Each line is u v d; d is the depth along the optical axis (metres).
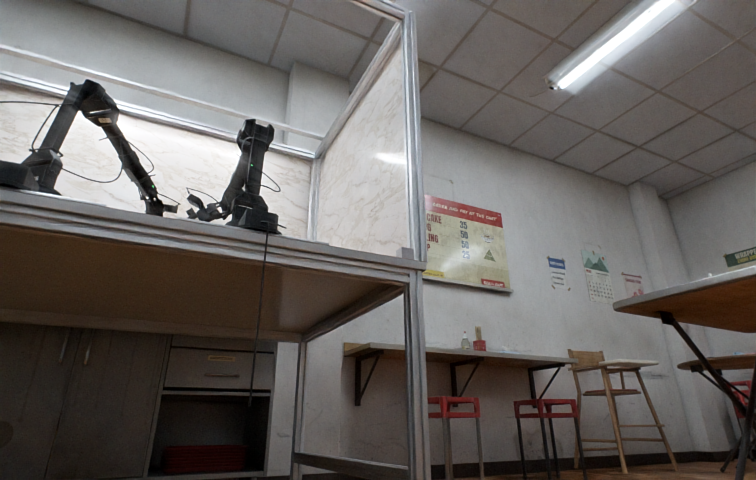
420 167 1.394
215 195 2.194
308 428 2.471
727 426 4.458
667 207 5.464
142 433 1.795
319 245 1.136
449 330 3.324
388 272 1.224
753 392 1.706
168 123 2.200
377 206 1.662
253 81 3.311
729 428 4.462
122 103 2.106
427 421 1.108
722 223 4.902
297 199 2.394
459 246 3.645
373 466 1.243
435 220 3.626
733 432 4.468
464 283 3.488
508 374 3.430
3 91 1.927
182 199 2.112
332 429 2.529
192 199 1.579
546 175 4.562
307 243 1.122
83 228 0.914
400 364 3.038
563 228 4.381
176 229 0.990
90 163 1.983
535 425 3.376
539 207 4.326
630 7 2.943
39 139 1.923
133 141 2.105
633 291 4.536
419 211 1.330
